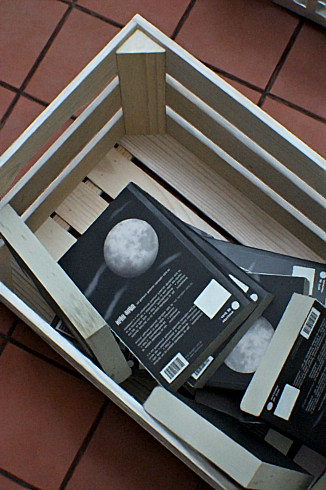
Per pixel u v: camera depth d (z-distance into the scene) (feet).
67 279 3.059
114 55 3.166
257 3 4.143
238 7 4.138
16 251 3.152
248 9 4.135
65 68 4.066
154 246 3.188
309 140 3.976
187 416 2.728
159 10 4.137
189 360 3.047
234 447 2.639
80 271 3.276
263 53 4.079
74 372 3.739
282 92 4.033
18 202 3.387
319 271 3.569
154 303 3.142
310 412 3.019
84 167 3.769
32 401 3.698
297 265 3.576
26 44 4.095
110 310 3.199
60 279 3.063
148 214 3.223
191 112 3.483
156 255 3.178
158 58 3.192
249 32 4.106
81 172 3.781
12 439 3.659
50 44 4.109
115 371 3.204
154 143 3.910
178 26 4.128
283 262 3.579
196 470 3.359
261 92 4.046
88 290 3.247
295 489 3.028
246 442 2.820
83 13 4.135
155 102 3.578
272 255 3.586
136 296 3.174
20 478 3.621
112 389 2.820
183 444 2.777
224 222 3.821
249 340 3.173
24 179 3.313
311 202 3.336
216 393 3.389
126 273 3.207
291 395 2.923
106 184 3.864
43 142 3.177
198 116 3.463
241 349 3.175
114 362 3.154
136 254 3.208
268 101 4.022
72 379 3.720
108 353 3.084
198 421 2.709
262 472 2.643
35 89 4.041
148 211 3.225
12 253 3.423
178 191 3.856
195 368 3.105
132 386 3.652
